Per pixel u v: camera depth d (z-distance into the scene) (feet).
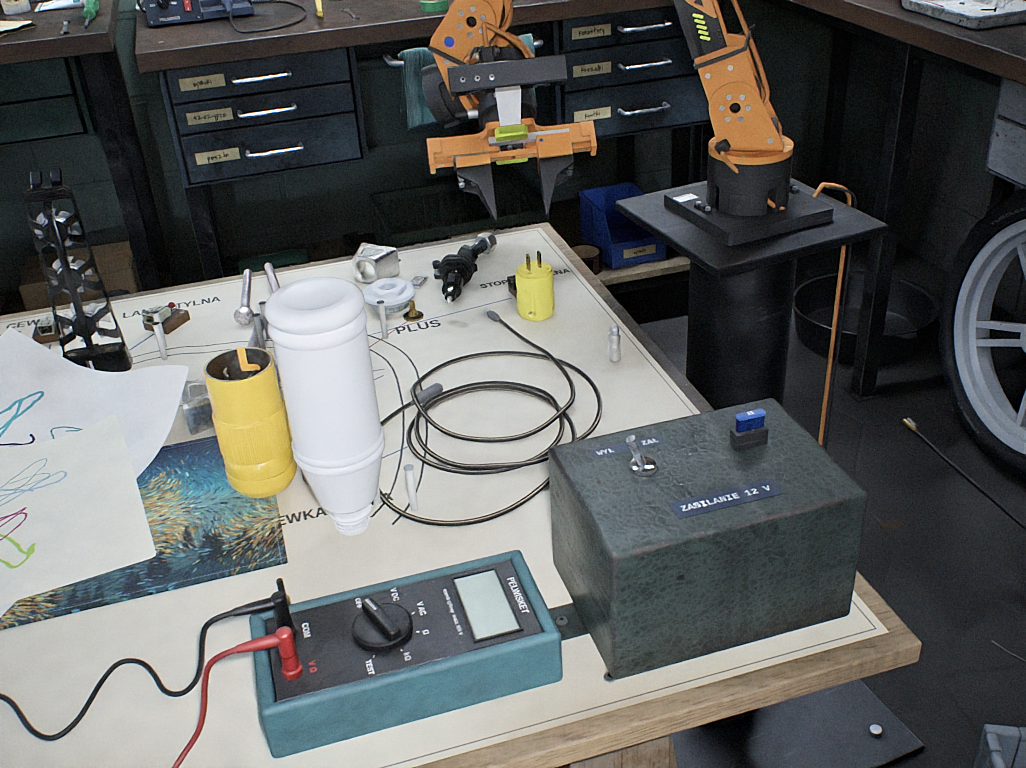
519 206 9.201
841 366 8.157
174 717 2.132
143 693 2.193
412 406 3.100
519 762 2.002
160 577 2.495
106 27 6.764
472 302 3.663
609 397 3.081
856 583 2.355
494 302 3.653
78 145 8.622
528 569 2.258
